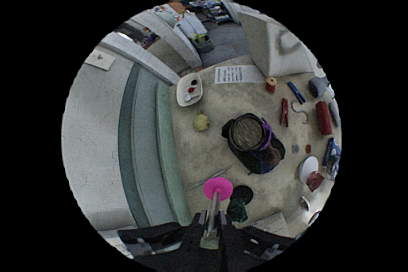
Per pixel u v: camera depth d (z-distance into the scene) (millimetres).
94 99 118
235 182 239
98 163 116
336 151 70
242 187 225
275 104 215
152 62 302
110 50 122
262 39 107
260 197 204
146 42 978
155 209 197
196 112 310
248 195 215
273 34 73
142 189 192
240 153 225
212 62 1377
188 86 332
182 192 285
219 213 99
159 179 250
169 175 265
